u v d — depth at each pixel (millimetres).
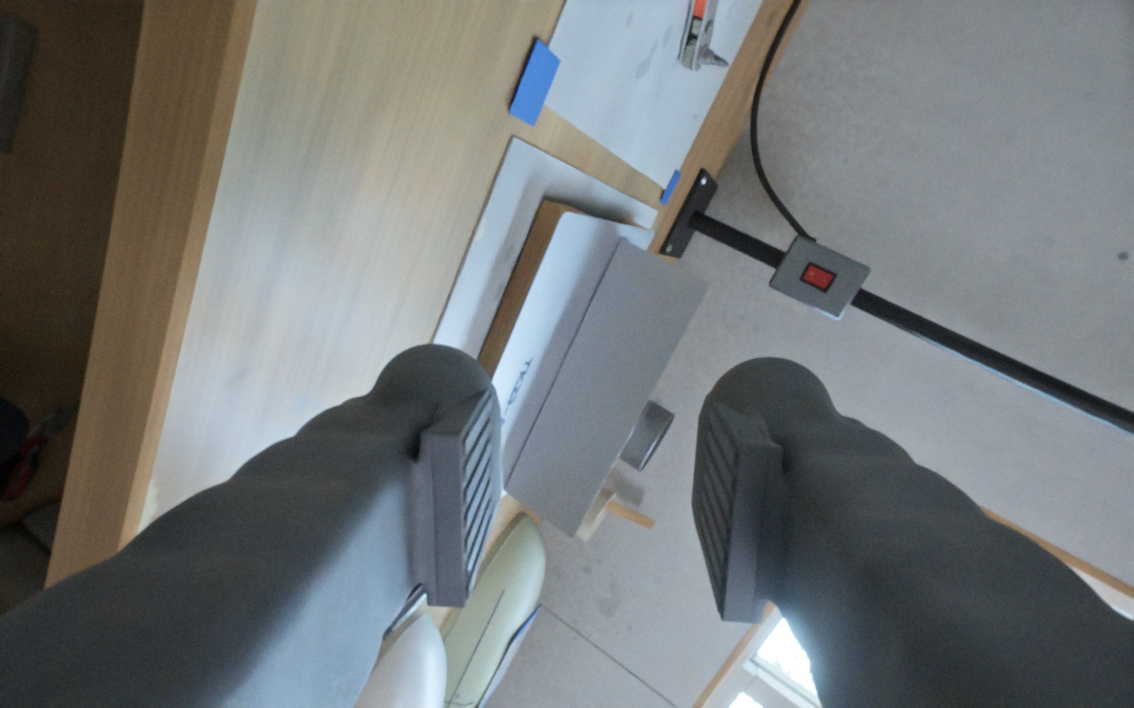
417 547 101
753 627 731
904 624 59
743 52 482
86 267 714
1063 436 574
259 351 186
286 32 140
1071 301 557
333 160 172
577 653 844
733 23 416
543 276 307
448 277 264
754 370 120
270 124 149
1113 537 571
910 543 69
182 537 66
